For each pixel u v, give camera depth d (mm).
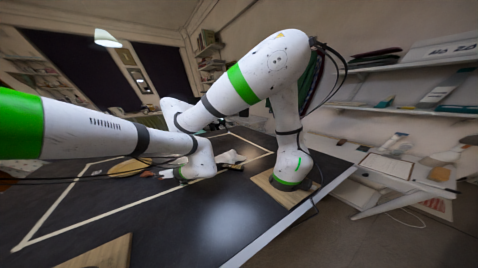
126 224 426
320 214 1091
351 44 819
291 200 478
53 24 1674
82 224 432
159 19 1906
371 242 883
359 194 1055
